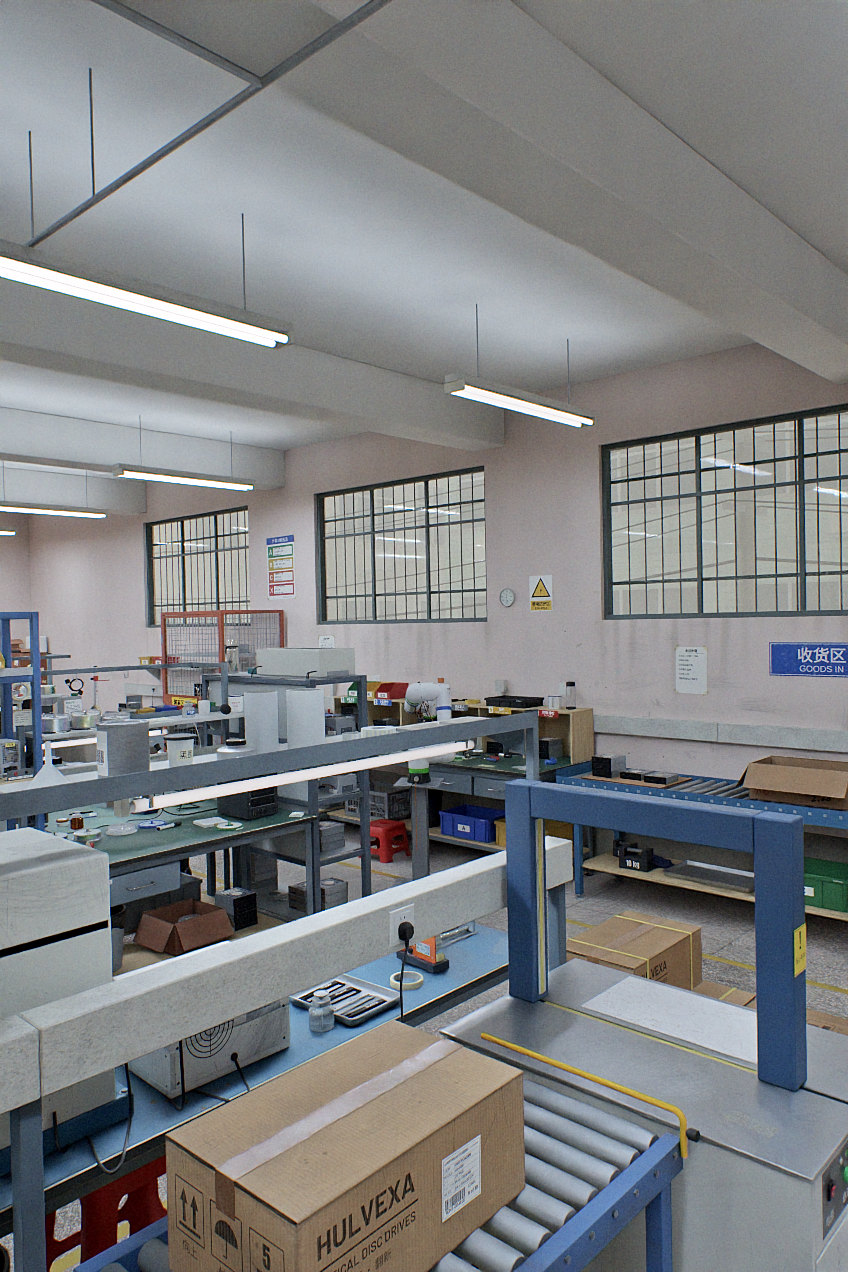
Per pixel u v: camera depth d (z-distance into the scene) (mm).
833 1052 2081
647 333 5131
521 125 2360
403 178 3268
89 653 11139
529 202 2747
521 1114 1602
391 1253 1350
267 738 2200
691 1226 1794
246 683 5061
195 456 7697
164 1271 1433
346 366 5479
